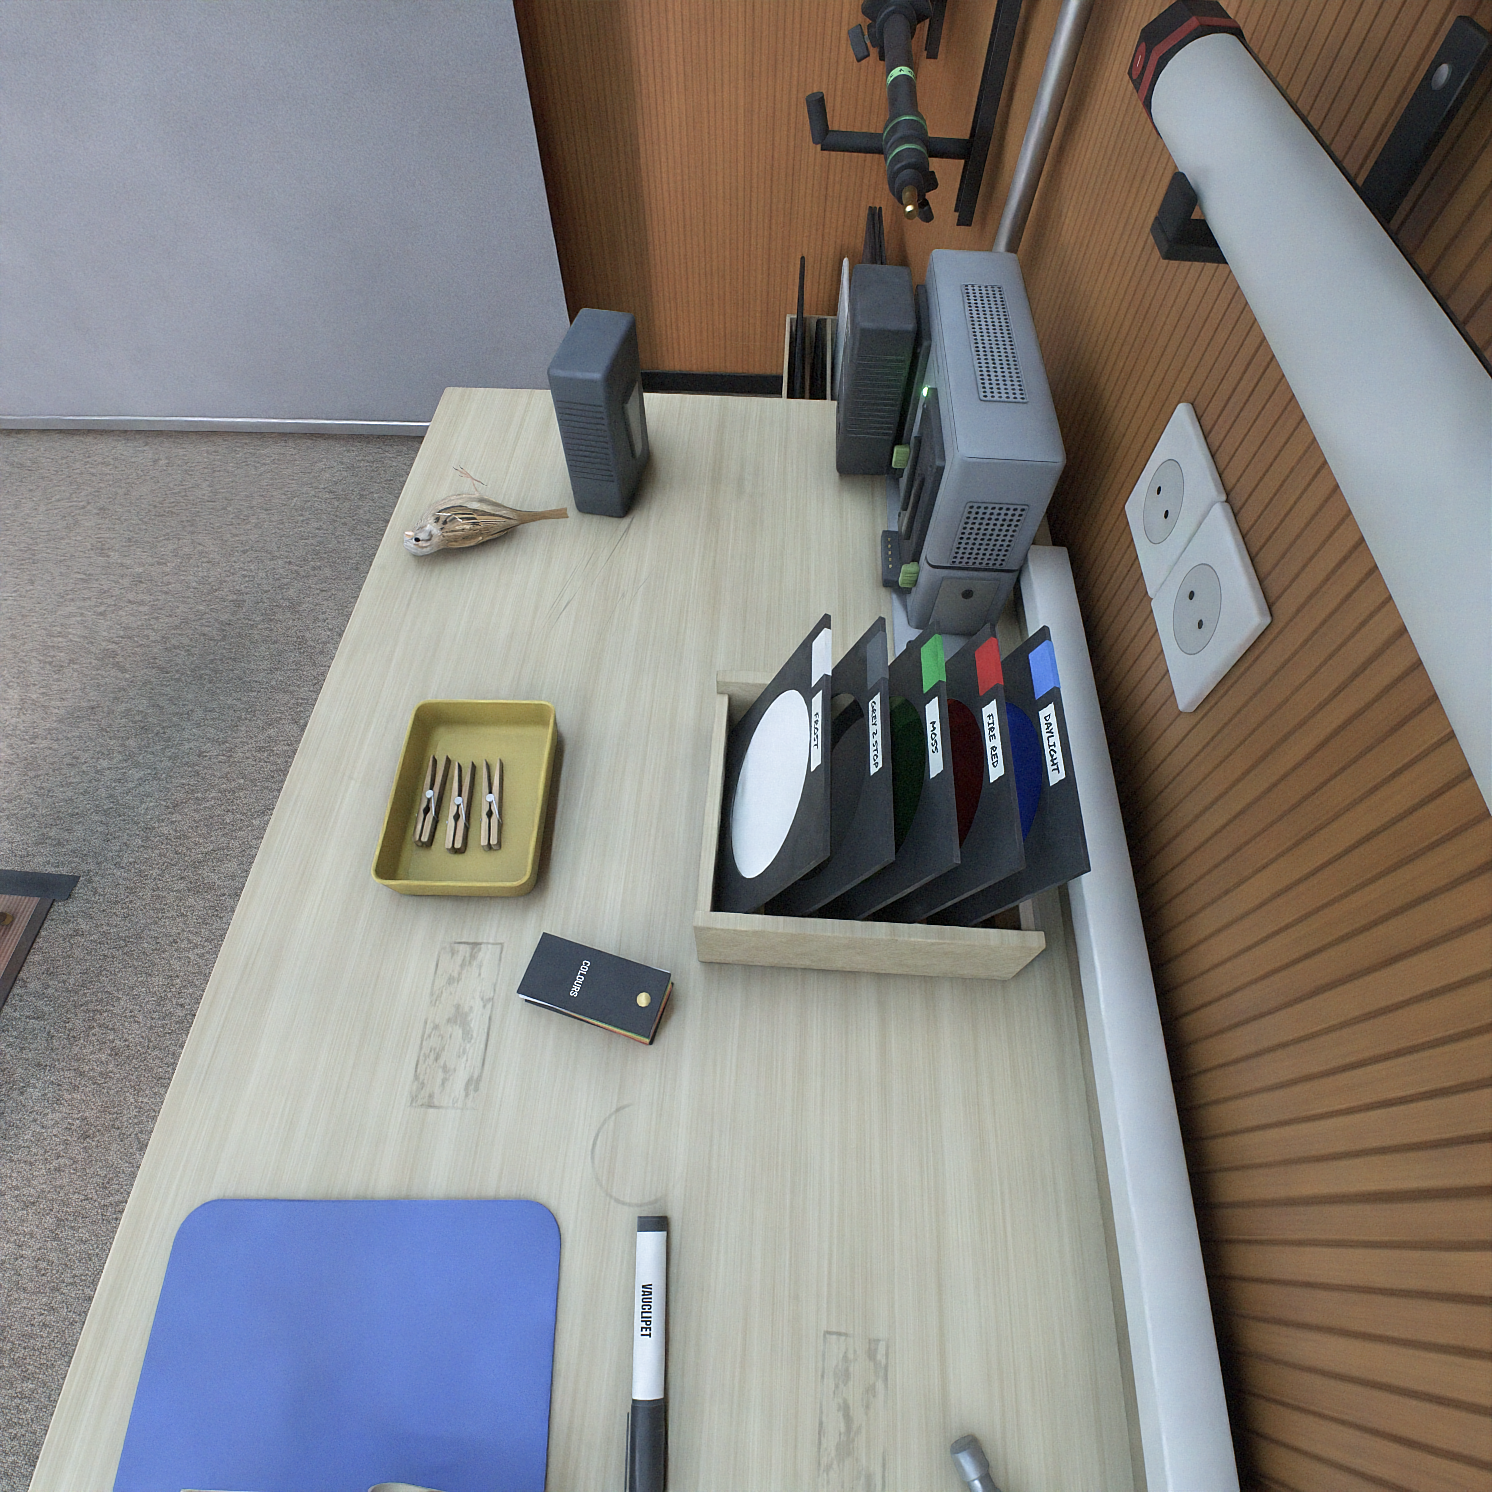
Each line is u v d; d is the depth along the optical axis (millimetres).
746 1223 460
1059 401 698
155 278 1789
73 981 1418
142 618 1859
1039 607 588
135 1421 405
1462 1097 260
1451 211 280
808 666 494
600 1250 453
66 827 1578
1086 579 620
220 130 1518
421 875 567
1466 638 173
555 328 1853
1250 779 395
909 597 682
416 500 769
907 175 838
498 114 1478
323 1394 413
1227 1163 391
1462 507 181
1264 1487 339
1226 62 304
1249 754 397
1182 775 461
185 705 1731
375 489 2081
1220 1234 392
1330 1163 320
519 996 505
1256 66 301
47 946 1451
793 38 1569
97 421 2141
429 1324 431
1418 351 204
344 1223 456
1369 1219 296
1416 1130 278
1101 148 620
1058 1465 400
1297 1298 332
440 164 1559
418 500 769
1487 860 258
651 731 633
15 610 1875
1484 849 259
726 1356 427
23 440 2205
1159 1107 413
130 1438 401
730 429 822
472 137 1515
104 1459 398
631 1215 462
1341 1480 295
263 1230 453
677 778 612
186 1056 506
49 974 1424
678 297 2058
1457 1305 254
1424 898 283
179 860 1542
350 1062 505
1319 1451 308
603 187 1838
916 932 473
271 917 555
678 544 738
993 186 956
